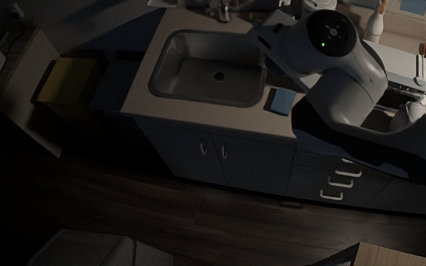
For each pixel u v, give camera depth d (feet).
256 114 3.456
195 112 3.576
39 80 5.949
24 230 6.270
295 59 1.530
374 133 1.165
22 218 6.414
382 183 4.034
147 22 4.980
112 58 6.167
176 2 3.622
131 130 5.762
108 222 6.133
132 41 5.529
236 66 4.363
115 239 3.716
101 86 5.349
